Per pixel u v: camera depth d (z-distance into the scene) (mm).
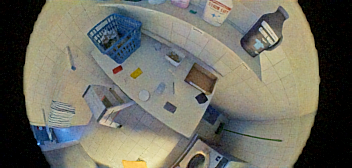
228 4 165
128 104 1074
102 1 370
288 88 196
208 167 529
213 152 677
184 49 711
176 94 636
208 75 701
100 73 1045
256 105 614
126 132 1211
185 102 623
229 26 308
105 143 1039
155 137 1251
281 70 216
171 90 642
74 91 644
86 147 850
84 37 509
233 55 249
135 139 1191
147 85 635
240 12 228
